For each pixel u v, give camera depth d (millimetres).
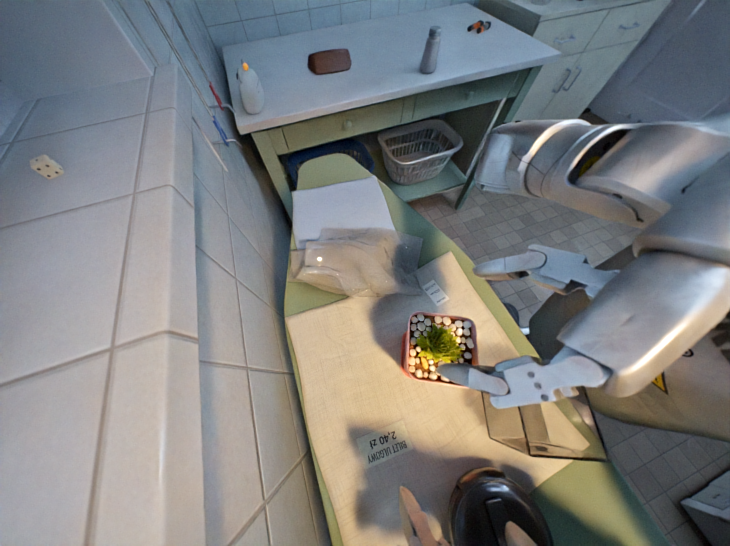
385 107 810
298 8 949
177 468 119
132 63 297
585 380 114
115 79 304
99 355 137
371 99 736
